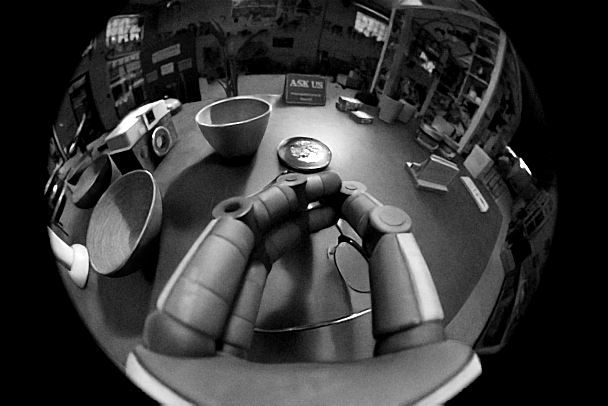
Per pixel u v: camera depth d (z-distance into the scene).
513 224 1.175
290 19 4.309
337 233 0.153
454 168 0.188
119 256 0.070
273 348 0.075
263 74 5.501
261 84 3.969
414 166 0.232
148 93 1.223
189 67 1.266
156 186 0.099
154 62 0.929
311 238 0.146
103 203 0.071
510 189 3.398
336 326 0.092
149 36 1.932
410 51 1.740
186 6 1.945
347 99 0.384
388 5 2.780
